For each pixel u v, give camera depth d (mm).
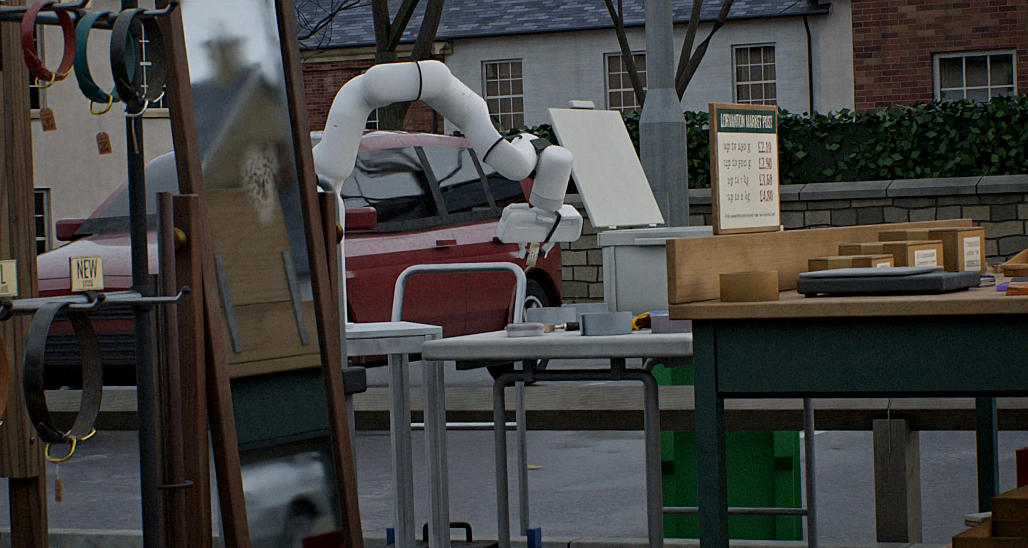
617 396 7657
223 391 4248
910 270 4664
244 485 4286
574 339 5660
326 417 4543
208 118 4326
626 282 6434
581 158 6544
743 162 4930
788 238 5121
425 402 6021
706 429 4633
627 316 5767
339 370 4584
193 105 4274
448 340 5787
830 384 4542
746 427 7515
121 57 3822
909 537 7291
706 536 4641
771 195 5058
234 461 4251
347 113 6092
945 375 4458
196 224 4220
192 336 4213
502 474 5850
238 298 4339
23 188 4533
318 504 4484
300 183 4562
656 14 9886
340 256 5231
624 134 6832
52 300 3839
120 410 8319
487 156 6091
